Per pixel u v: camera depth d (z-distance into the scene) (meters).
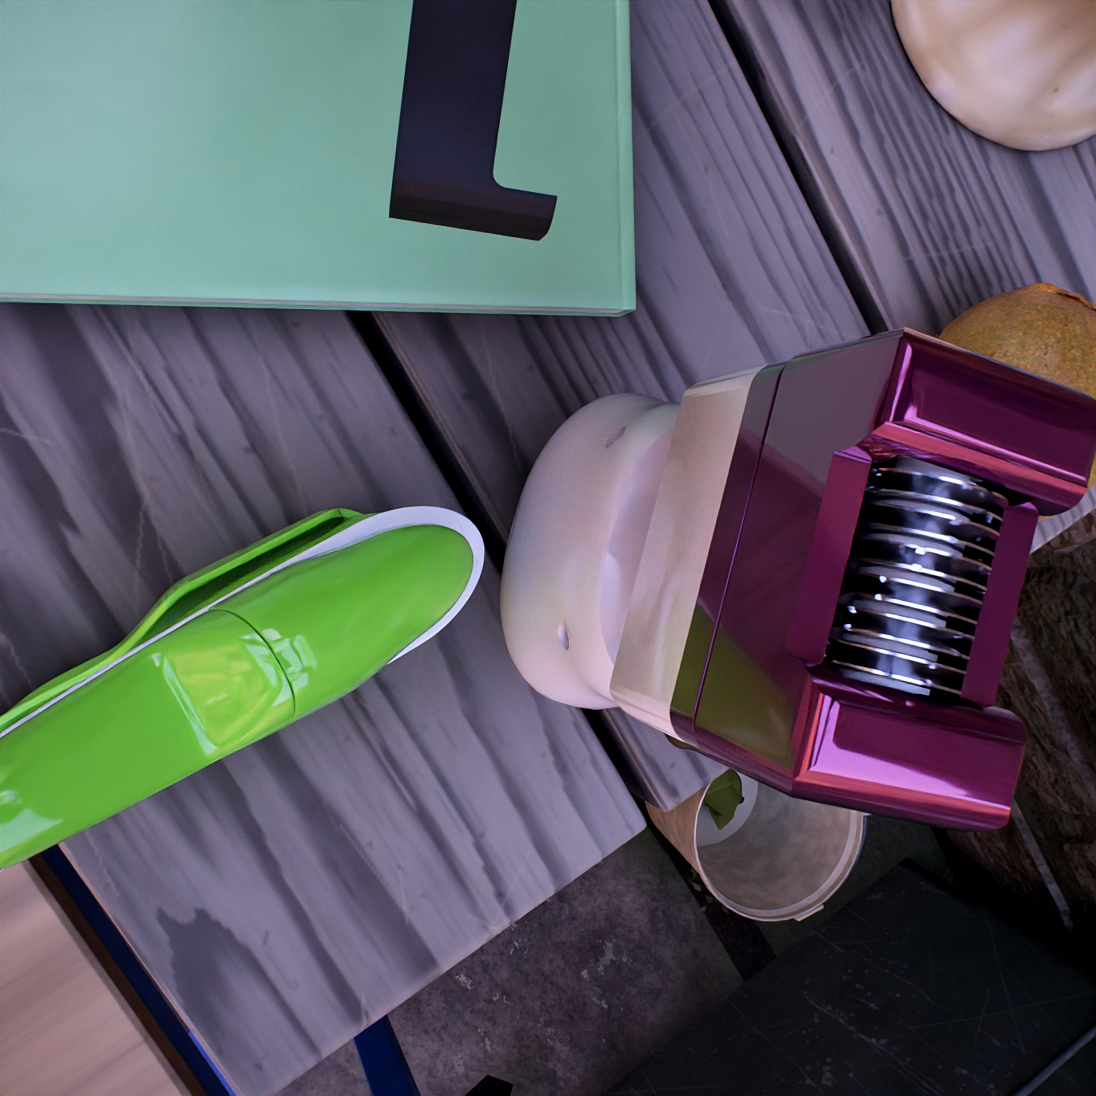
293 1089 1.094
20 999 0.270
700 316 0.268
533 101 0.243
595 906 1.184
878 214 0.282
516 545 0.229
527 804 0.260
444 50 0.113
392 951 0.251
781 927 1.253
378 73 0.232
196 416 0.234
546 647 0.210
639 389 0.264
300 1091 1.096
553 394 0.258
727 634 0.145
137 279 0.220
